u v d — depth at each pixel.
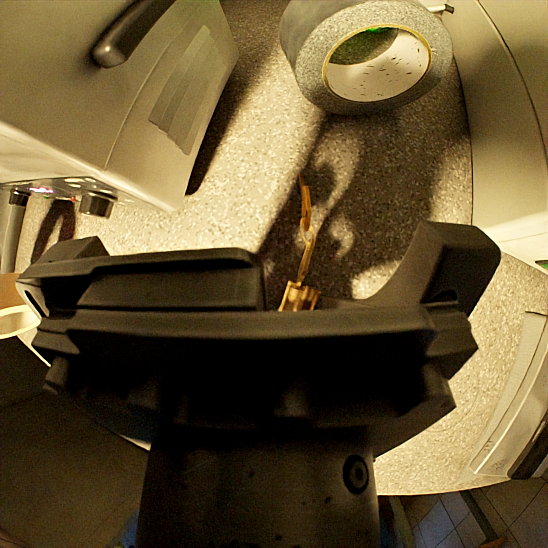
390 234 0.167
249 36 0.182
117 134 0.092
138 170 0.117
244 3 0.182
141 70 0.084
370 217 0.169
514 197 0.097
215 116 0.187
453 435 0.155
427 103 0.156
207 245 0.188
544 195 0.068
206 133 0.188
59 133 0.061
